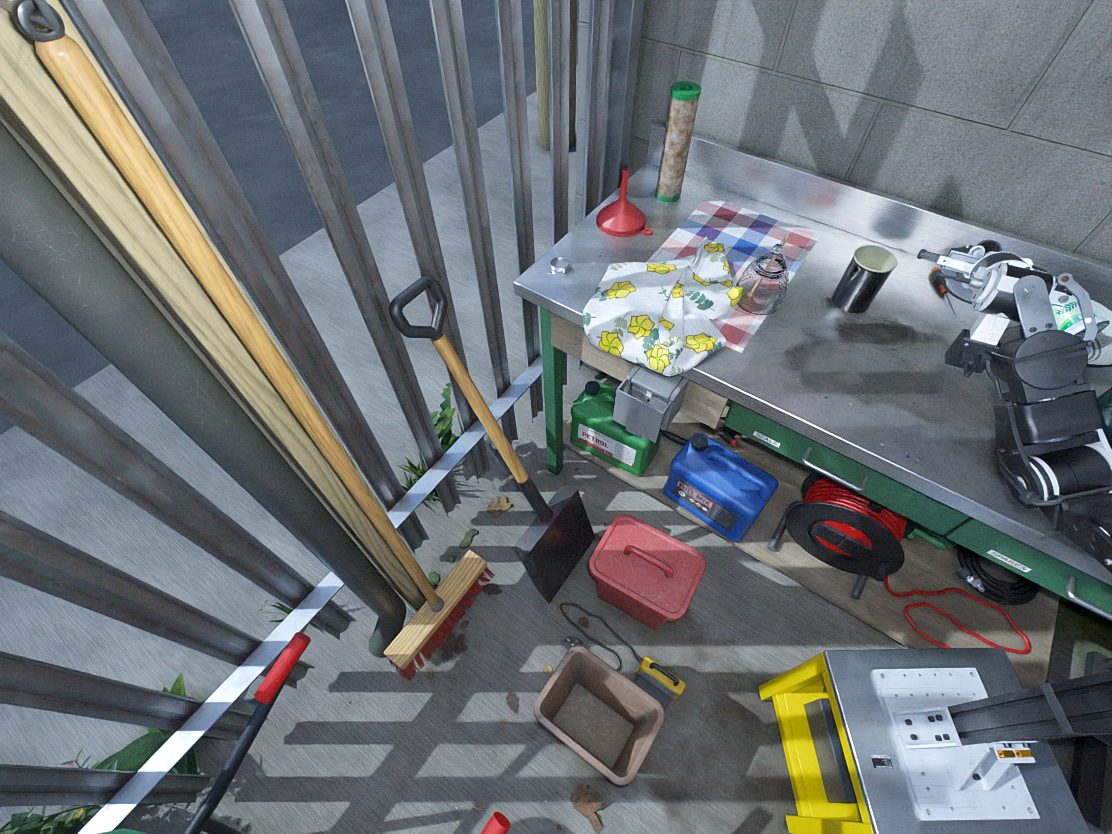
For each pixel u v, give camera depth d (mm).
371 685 1477
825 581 1471
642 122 1369
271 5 634
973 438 906
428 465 1464
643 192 1337
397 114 849
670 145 1204
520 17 953
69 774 934
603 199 1516
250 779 1355
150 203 425
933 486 862
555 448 1710
